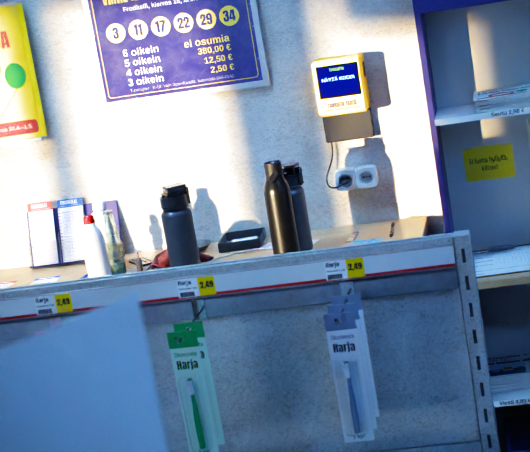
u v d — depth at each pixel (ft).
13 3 14.546
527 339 14.588
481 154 14.236
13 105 14.779
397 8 14.092
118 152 14.835
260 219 14.772
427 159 14.381
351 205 14.599
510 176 14.242
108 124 14.784
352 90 14.001
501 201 14.313
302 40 14.299
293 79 14.399
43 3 14.601
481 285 13.260
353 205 14.596
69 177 14.973
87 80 14.713
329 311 8.087
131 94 14.626
